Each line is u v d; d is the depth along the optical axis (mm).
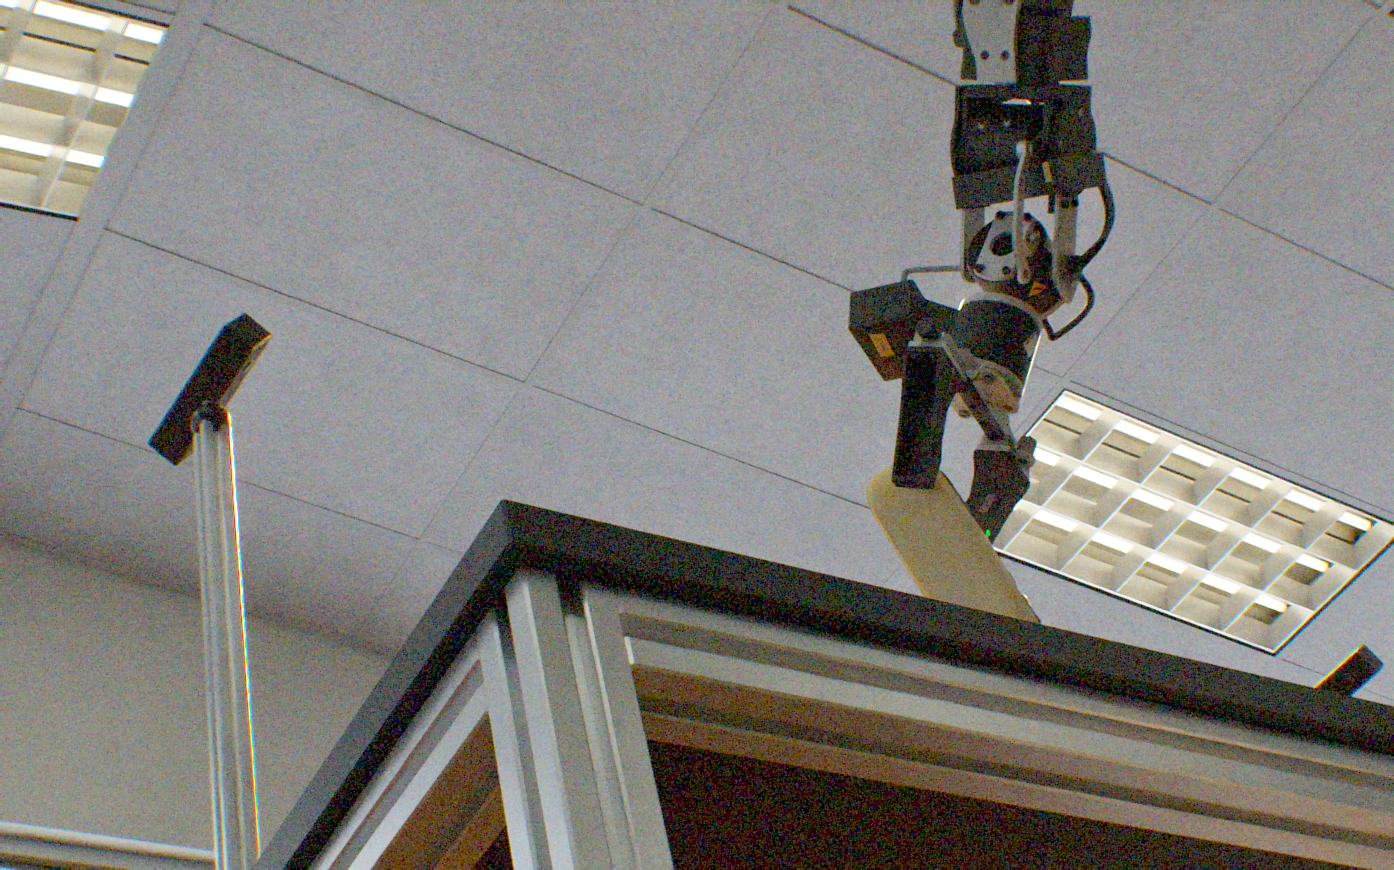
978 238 1492
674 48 4899
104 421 5481
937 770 1071
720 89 4978
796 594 1040
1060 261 1466
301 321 5323
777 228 5264
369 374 5454
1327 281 5532
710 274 5341
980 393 1453
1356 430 5896
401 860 1033
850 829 1181
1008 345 1437
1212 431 5850
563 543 979
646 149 5075
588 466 5731
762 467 5790
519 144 5034
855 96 5030
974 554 1376
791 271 5351
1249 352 5670
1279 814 1167
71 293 5194
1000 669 1100
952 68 5003
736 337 5481
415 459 5660
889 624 1061
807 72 4975
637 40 4877
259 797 5565
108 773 5376
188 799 5447
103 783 5348
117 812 5311
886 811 1175
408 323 5357
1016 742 1068
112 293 5215
